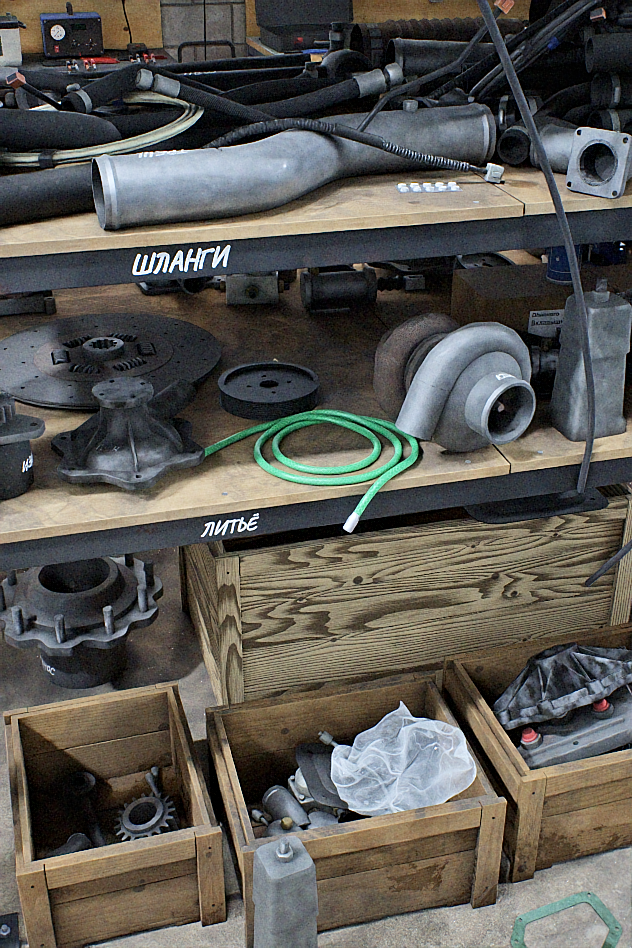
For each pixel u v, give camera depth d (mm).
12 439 1636
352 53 2135
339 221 1516
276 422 1883
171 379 2002
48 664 2599
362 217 1522
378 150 1664
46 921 1911
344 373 2086
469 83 1925
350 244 1542
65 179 1490
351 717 2234
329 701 2201
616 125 1784
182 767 2164
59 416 1925
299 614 2305
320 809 2164
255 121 1662
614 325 1775
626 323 1782
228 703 2344
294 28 5734
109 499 1678
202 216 1479
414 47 2236
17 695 2583
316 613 2315
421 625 2404
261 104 1694
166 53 5678
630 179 1695
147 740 2301
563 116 1968
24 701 2565
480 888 2039
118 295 2453
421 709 2271
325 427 1890
